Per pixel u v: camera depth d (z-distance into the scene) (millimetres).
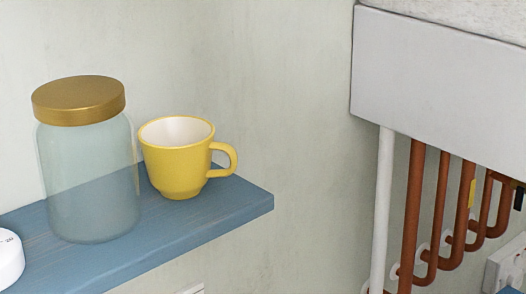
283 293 1003
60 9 633
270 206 685
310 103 907
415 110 876
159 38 717
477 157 828
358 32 905
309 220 988
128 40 693
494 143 804
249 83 823
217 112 804
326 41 889
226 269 903
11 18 605
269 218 928
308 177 955
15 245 567
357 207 1058
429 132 870
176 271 843
